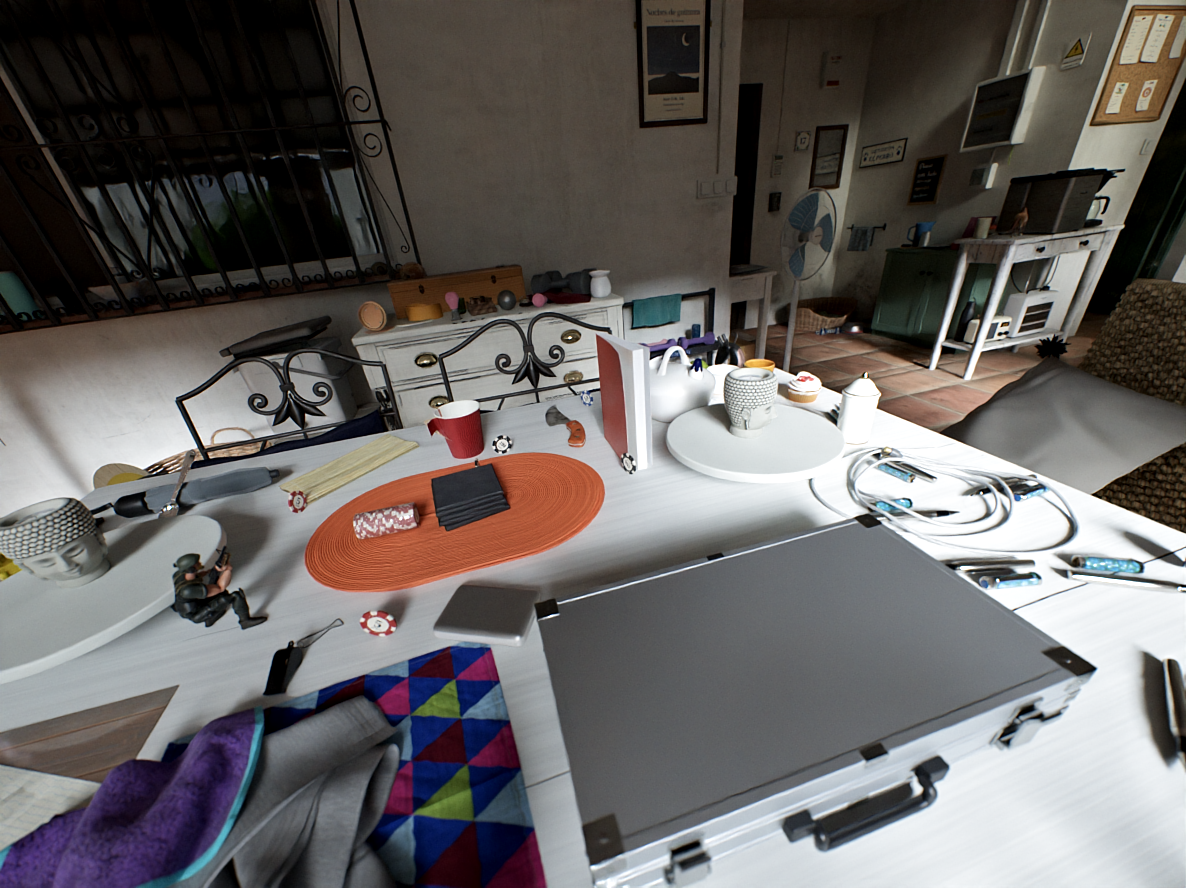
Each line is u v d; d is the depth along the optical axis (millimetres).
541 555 585
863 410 718
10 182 1449
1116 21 2393
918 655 338
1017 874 271
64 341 1796
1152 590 436
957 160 3295
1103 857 273
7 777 387
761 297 2631
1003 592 458
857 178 4124
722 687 332
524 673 432
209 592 471
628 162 2056
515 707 402
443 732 387
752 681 334
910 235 3761
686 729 307
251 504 788
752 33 3455
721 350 1106
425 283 1738
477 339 1619
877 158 3881
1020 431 902
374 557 597
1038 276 2984
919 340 3567
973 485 624
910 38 3418
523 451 866
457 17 1676
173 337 1890
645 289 2349
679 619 392
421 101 1760
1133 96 2597
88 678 478
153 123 1479
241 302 1900
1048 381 929
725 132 2108
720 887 281
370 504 722
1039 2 2672
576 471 750
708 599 408
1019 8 2745
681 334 2523
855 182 4153
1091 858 273
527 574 556
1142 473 835
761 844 297
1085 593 446
